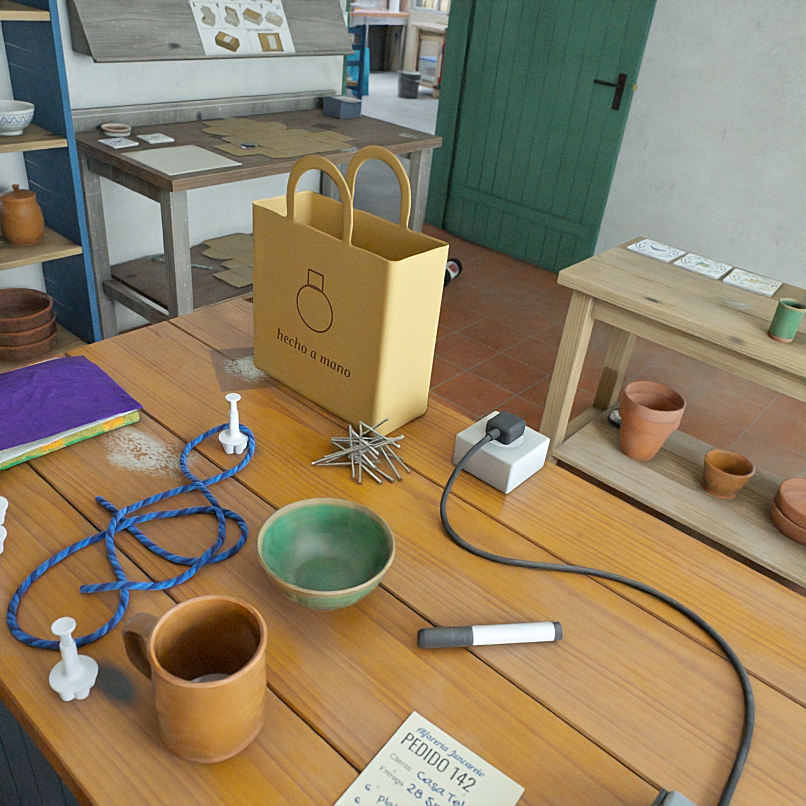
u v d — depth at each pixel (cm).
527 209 403.1
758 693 66.4
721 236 356.4
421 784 55.8
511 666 66.1
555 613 72.0
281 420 95.4
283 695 61.2
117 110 259.5
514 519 83.4
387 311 84.5
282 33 284.6
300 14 291.2
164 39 249.1
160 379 100.8
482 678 64.7
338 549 73.7
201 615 57.4
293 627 67.3
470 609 71.3
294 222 89.6
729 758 60.5
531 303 369.6
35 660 61.6
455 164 425.4
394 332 86.6
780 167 329.3
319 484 85.1
